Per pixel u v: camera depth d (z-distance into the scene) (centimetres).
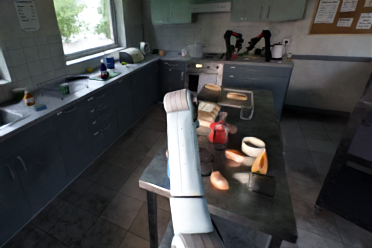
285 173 93.6
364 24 265.8
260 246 148.0
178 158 48.9
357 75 288.8
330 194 163.3
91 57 288.0
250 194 83.9
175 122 52.7
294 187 195.1
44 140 169.7
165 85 370.2
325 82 308.5
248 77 301.5
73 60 273.6
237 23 331.0
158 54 379.6
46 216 178.6
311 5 283.0
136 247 151.3
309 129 286.2
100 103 229.9
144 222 169.3
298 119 313.1
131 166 233.0
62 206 187.4
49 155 176.5
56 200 194.0
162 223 167.8
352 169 186.8
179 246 39.0
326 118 311.9
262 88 298.5
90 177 219.9
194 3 319.6
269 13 281.4
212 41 358.8
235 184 89.1
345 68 291.9
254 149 103.1
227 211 77.4
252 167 96.4
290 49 312.7
